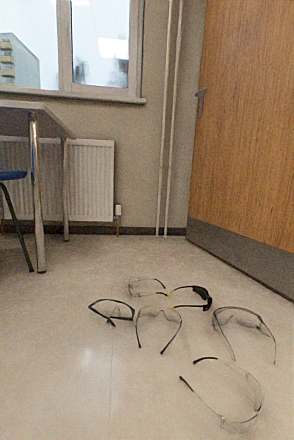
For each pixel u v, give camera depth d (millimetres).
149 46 1482
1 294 812
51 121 975
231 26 1140
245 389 477
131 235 1752
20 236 932
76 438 375
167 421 407
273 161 908
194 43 1506
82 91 1565
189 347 593
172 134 1558
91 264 1136
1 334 610
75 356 547
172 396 455
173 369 521
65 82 1541
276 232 900
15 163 1473
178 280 996
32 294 823
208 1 1333
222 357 563
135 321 694
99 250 1359
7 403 427
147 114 1578
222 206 1244
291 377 512
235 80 1118
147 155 1643
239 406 440
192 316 732
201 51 1522
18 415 407
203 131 1416
